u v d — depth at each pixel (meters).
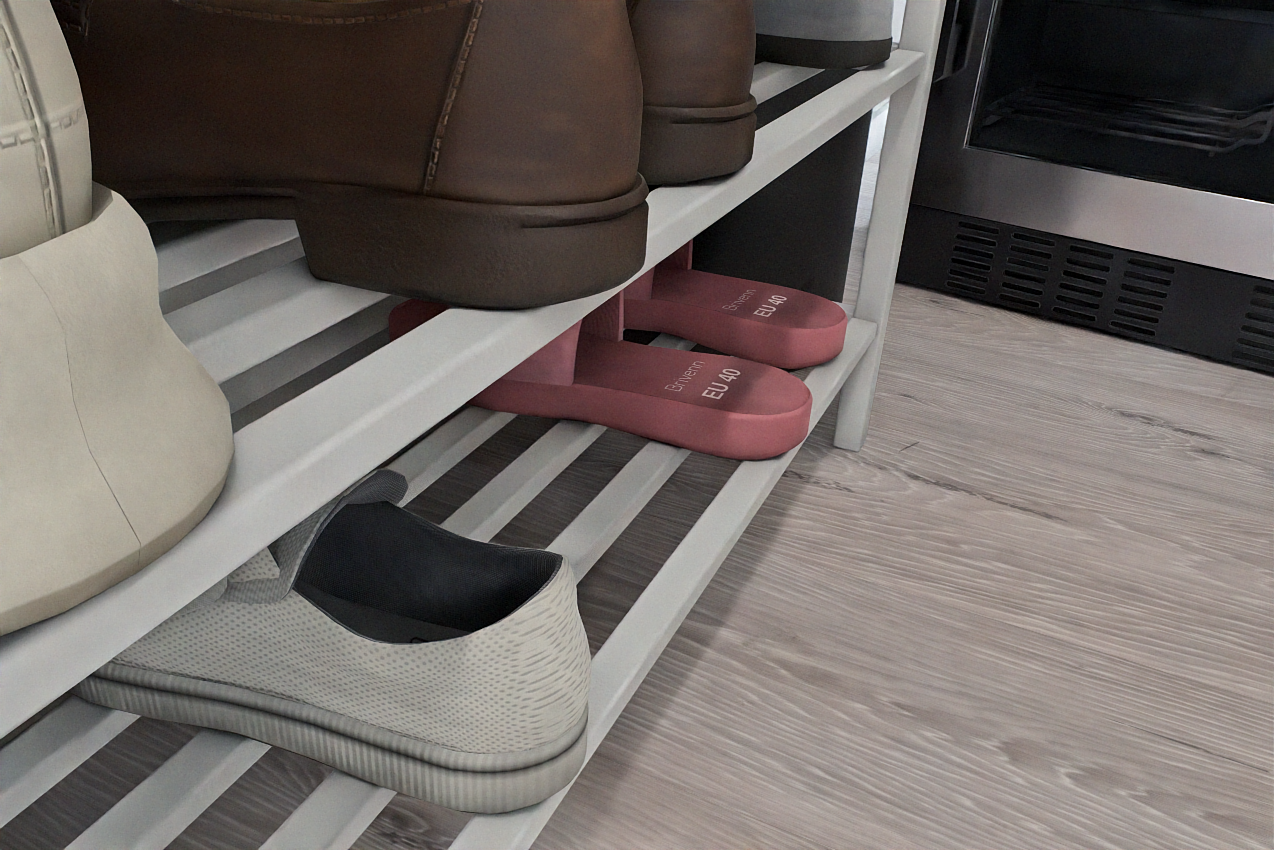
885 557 0.629
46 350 0.127
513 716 0.304
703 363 0.562
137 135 0.249
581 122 0.222
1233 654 0.568
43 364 0.127
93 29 0.246
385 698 0.309
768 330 0.611
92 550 0.134
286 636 0.315
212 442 0.156
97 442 0.137
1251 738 0.513
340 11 0.219
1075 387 0.855
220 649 0.326
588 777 0.468
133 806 0.319
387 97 0.223
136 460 0.141
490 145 0.222
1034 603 0.598
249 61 0.232
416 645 0.296
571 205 0.229
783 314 0.628
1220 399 0.850
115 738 0.472
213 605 0.323
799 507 0.673
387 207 0.231
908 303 0.998
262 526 0.171
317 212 0.238
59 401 0.131
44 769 0.332
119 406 0.140
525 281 0.233
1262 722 0.523
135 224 0.147
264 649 0.320
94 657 0.145
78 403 0.134
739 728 0.499
